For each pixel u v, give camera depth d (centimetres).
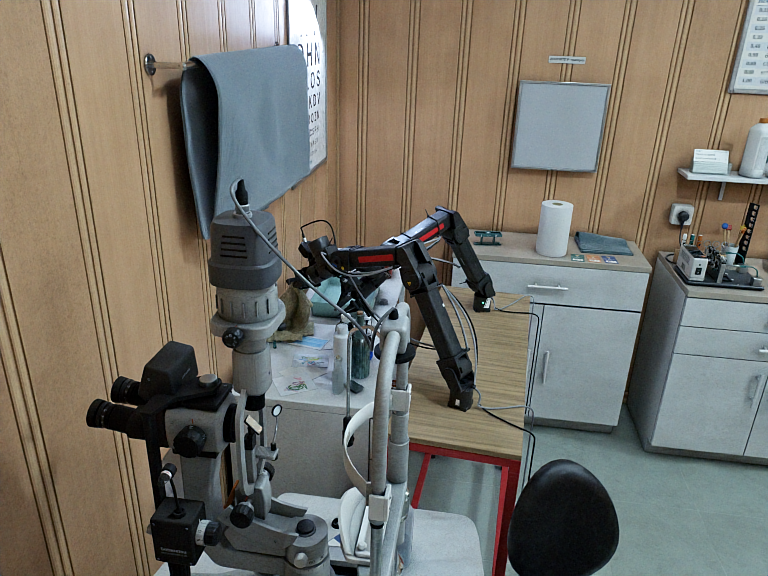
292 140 177.0
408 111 279.4
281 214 212.7
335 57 271.6
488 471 266.5
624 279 257.8
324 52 249.3
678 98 261.5
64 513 104.7
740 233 268.0
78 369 105.2
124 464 122.9
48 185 93.7
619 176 277.1
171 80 128.5
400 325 73.6
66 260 99.5
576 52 260.3
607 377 276.2
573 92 262.1
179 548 84.7
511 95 270.6
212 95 139.5
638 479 264.7
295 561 91.5
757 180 255.3
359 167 292.5
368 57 273.3
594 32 256.5
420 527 149.8
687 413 264.6
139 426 86.3
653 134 268.3
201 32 140.3
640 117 266.5
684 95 260.7
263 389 84.7
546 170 280.7
